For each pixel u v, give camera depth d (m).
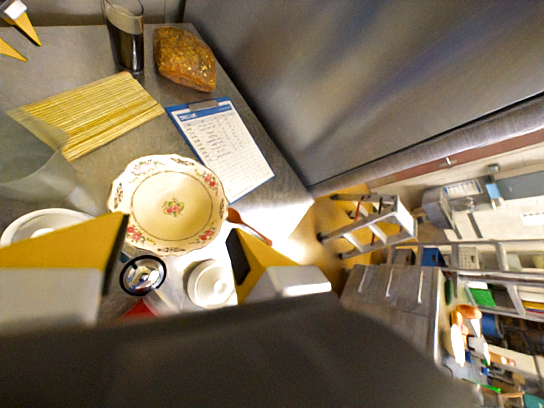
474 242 2.068
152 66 0.482
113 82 0.414
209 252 0.467
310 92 0.523
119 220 0.060
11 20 0.254
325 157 0.623
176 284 0.411
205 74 0.503
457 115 0.380
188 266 0.433
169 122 0.477
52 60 0.369
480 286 1.957
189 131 0.498
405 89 0.402
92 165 0.370
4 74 0.327
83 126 0.369
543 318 1.753
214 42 0.603
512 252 2.858
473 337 1.616
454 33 0.321
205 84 0.522
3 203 0.297
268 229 0.588
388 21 0.357
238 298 0.076
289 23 0.453
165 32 0.446
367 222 1.661
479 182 2.092
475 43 0.315
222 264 0.416
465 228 3.029
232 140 0.573
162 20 0.635
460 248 2.162
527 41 0.287
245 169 0.579
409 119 0.430
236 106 0.618
